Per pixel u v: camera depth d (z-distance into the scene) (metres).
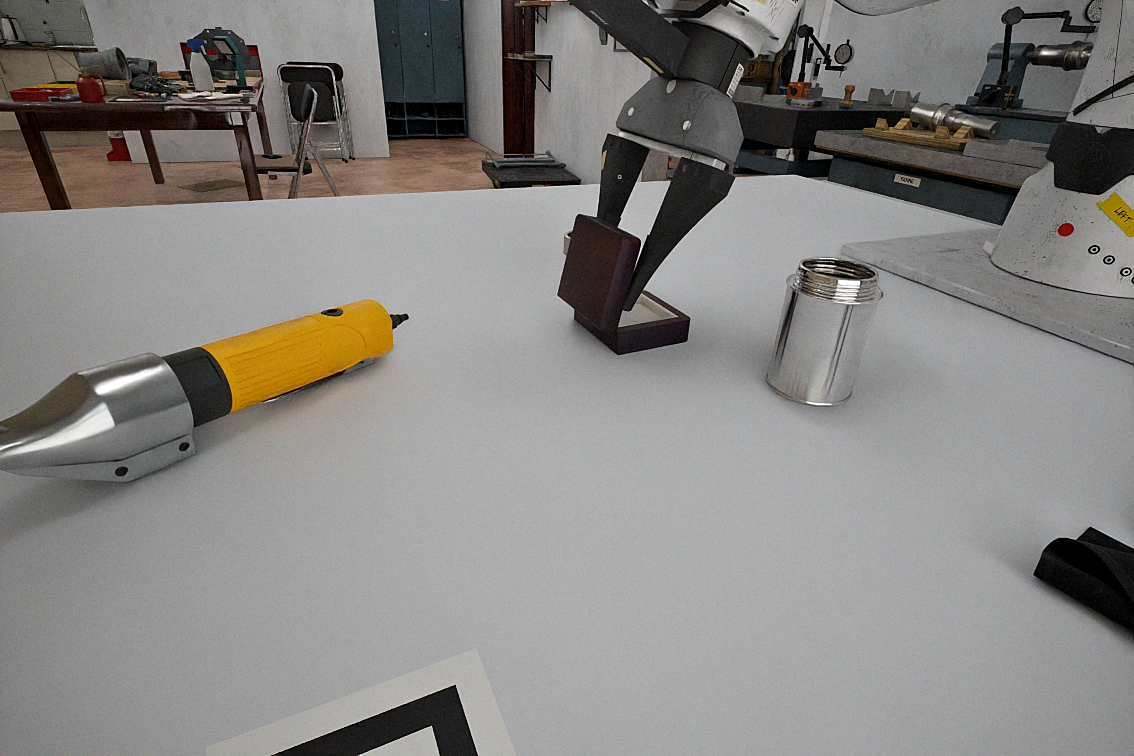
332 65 5.448
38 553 0.251
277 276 0.554
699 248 0.686
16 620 0.222
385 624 0.227
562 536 0.272
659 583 0.250
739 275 0.607
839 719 0.201
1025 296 0.546
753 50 0.376
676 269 0.616
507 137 6.141
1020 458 0.340
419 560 0.256
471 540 0.267
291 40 5.285
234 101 2.804
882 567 0.262
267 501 0.285
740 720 0.199
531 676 0.211
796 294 0.365
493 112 6.414
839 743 0.194
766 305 0.536
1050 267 0.574
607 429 0.350
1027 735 0.199
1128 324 0.495
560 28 4.546
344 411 0.356
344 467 0.310
